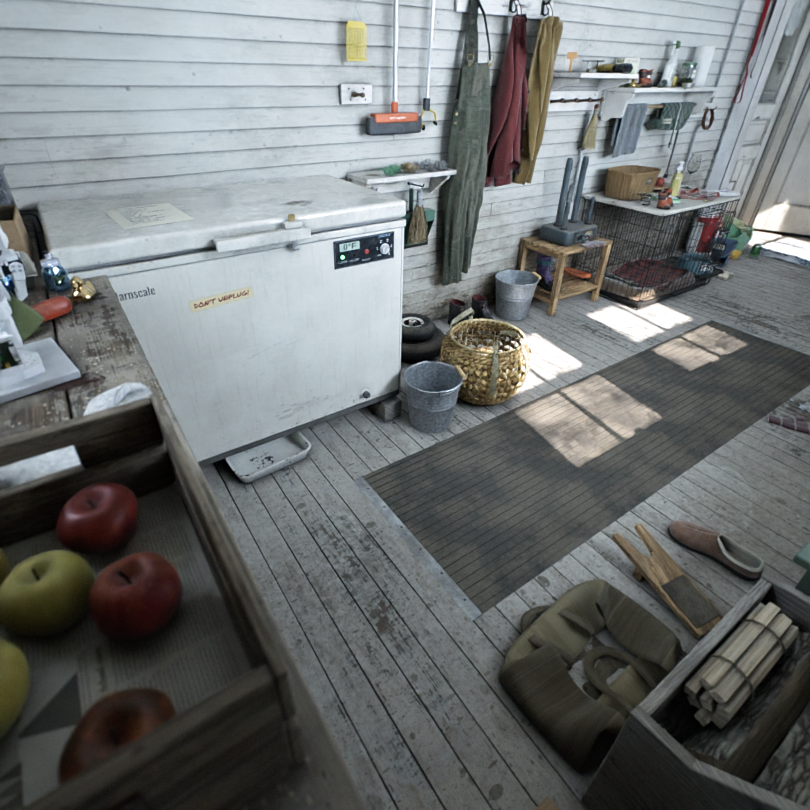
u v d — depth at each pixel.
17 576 0.433
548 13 2.444
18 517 0.523
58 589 0.424
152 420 0.560
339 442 2.064
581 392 2.413
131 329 0.990
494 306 3.287
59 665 0.424
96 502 0.510
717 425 2.202
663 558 1.522
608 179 3.212
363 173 2.305
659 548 1.548
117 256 1.309
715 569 1.559
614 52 2.921
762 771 0.880
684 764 0.775
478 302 2.999
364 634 1.361
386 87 2.238
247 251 1.509
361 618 1.401
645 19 2.944
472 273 3.092
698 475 1.926
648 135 3.471
